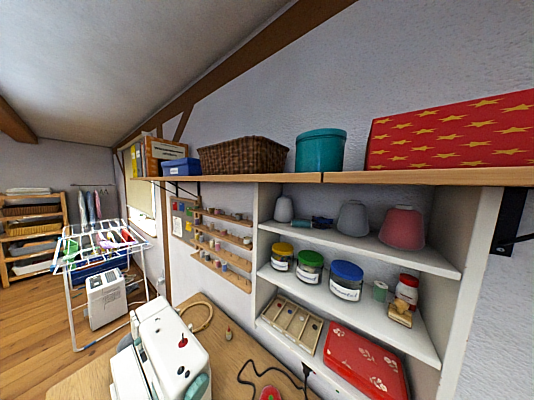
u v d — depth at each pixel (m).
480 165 0.136
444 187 0.262
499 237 0.252
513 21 0.233
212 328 0.693
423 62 0.293
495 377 0.271
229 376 0.523
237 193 0.662
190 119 0.860
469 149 0.139
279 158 0.403
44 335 1.150
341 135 0.256
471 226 0.188
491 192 0.174
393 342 0.244
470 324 0.191
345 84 0.377
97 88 0.892
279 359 0.589
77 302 1.464
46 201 2.039
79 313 1.344
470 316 0.191
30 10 0.484
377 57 0.335
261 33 0.516
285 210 0.412
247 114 0.588
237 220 0.587
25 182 1.899
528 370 0.249
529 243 0.239
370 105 0.350
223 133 0.688
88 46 0.612
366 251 0.257
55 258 1.083
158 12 0.484
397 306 0.279
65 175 2.147
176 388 0.347
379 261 0.363
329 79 0.398
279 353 0.586
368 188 0.365
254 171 0.340
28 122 1.452
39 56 0.666
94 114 1.250
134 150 0.844
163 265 1.369
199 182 0.846
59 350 1.051
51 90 0.920
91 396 0.469
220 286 0.808
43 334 1.157
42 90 0.922
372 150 0.182
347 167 0.389
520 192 0.237
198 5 0.463
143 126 1.394
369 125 0.354
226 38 0.568
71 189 2.203
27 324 1.235
